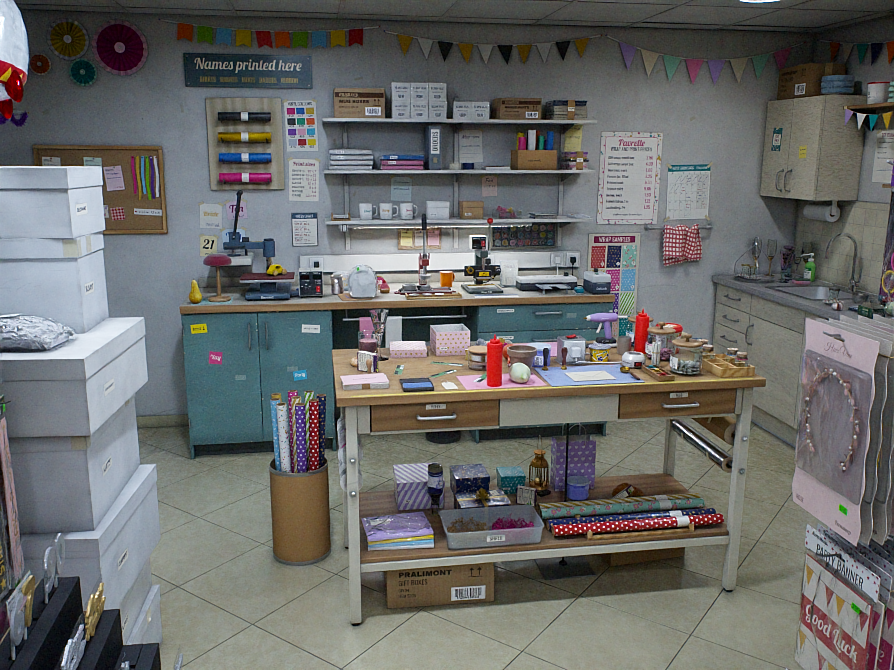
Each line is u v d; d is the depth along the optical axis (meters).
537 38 4.992
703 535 3.158
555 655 2.809
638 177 5.284
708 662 2.773
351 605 2.956
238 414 4.558
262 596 3.176
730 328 5.383
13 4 2.179
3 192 2.277
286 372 4.550
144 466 2.718
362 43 4.818
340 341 5.138
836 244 5.117
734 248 5.507
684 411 3.008
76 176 2.336
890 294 1.339
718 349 5.549
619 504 3.288
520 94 5.049
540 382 2.940
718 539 3.162
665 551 3.471
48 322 2.255
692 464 4.535
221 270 4.985
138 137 4.744
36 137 4.655
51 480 2.210
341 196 5.006
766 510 3.954
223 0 4.198
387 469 4.451
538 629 2.962
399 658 2.790
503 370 3.101
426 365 3.170
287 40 4.748
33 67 4.550
